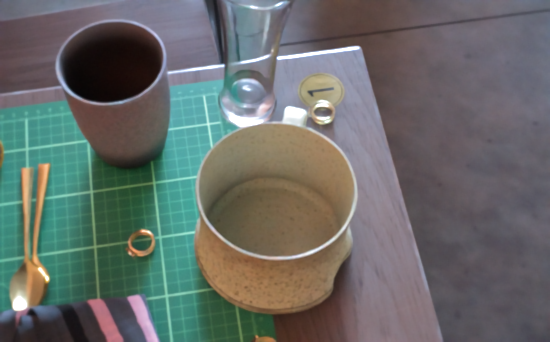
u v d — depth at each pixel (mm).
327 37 1763
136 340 619
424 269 1493
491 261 1500
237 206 690
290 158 671
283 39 1760
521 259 1502
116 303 631
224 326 647
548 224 1538
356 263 676
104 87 719
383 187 712
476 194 1570
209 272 652
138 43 681
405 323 651
